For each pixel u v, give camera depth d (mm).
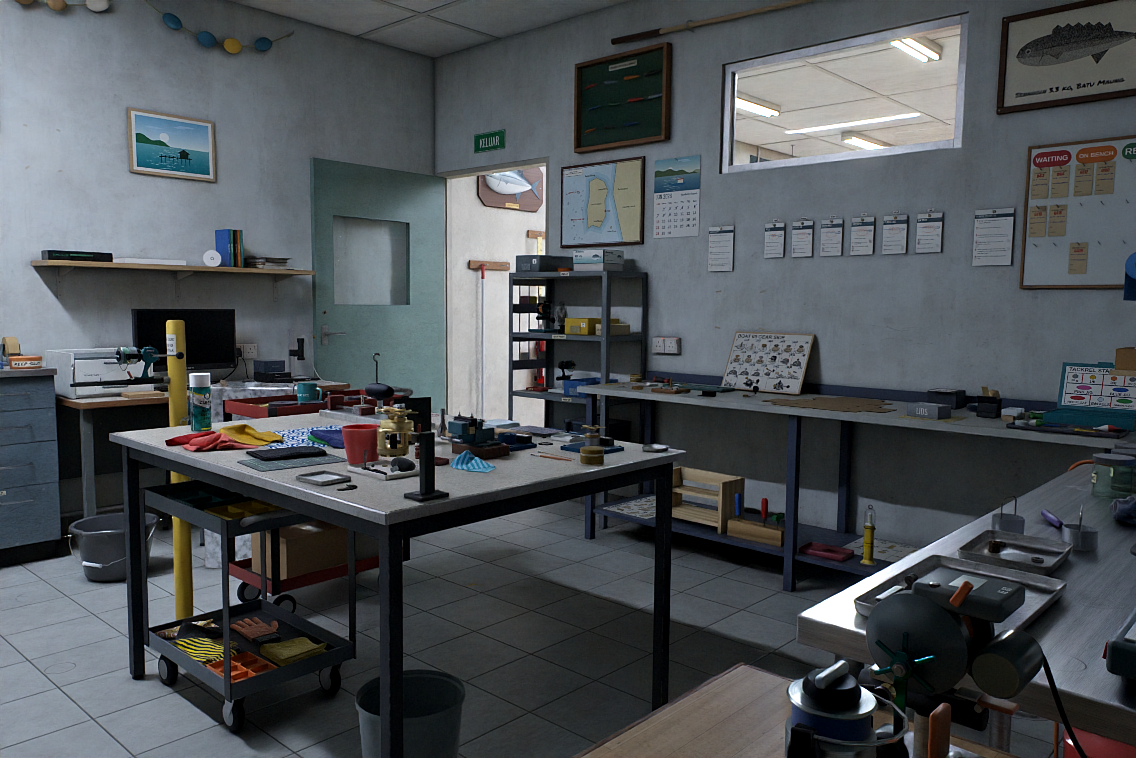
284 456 2288
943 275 3719
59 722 2506
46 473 3972
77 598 3528
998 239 3553
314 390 3527
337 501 1845
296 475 2036
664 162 4671
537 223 6777
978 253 3608
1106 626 1003
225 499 2727
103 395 4122
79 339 4425
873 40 3889
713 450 4575
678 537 4518
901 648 716
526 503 2074
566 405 5286
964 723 723
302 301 5326
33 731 2455
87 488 3978
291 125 5193
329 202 5281
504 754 2341
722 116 4433
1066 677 863
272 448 2463
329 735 2435
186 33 4710
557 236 5250
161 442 2556
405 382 5809
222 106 4880
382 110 5656
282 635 2809
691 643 3113
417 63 5834
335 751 2350
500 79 5503
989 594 690
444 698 2168
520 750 2362
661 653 2528
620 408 4994
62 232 4335
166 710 2579
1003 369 3580
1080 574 1195
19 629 3200
